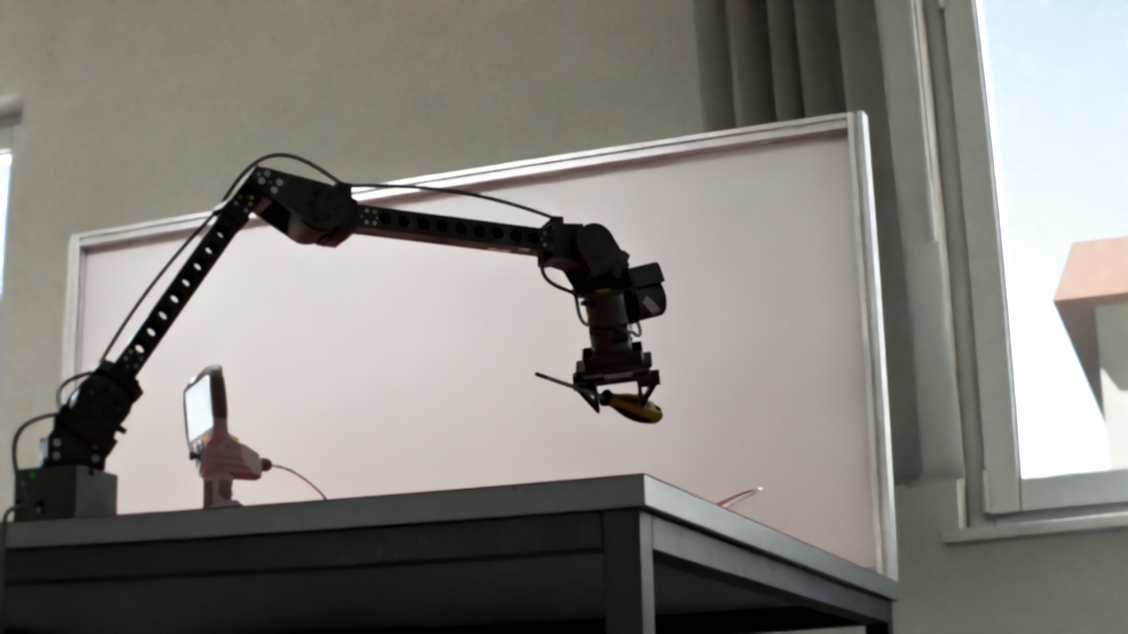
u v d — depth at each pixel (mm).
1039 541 3371
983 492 3522
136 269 3664
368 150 4111
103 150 4395
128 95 4408
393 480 3331
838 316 3093
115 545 1989
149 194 4309
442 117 4061
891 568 2926
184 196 4269
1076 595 3320
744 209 3203
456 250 3396
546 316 3295
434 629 3177
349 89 4170
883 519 2957
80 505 2036
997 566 3389
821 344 3092
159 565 1961
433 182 3422
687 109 3849
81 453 2066
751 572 2136
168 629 3193
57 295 4341
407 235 2363
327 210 2285
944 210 3721
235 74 4301
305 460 3410
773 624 2956
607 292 2453
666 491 1830
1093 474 3458
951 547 3430
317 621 3026
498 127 4003
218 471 2419
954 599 3404
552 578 2404
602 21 3974
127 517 1980
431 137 4059
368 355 3412
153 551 1968
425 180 3422
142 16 4454
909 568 3450
